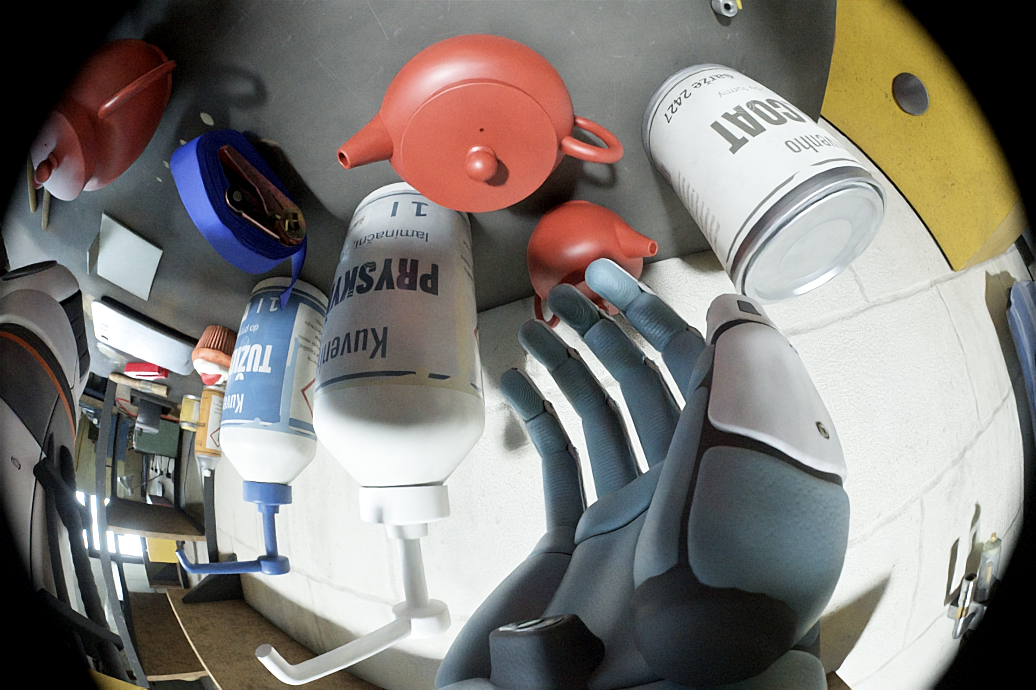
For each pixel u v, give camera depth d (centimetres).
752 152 8.2
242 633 24.9
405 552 12.8
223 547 47.7
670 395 9.3
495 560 26.8
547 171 10.9
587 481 26.6
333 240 21.3
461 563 27.8
